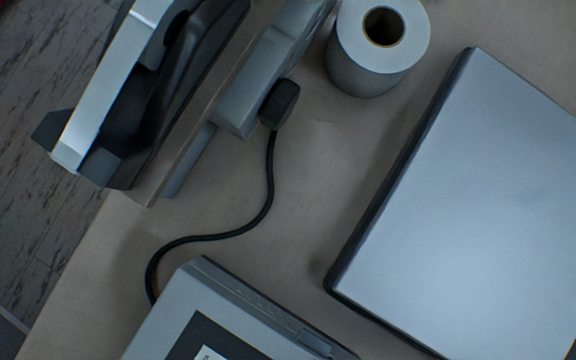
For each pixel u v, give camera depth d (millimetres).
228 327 392
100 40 1511
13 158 1481
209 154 550
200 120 362
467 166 495
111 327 535
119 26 308
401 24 465
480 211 493
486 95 500
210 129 522
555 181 497
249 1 344
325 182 552
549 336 487
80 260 539
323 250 547
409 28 459
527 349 486
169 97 317
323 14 460
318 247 547
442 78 563
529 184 496
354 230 529
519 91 501
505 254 491
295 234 548
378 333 544
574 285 491
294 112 555
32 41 1505
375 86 505
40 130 293
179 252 543
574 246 494
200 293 393
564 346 487
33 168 1482
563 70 569
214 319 392
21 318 1453
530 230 493
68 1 1516
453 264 489
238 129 410
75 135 288
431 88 562
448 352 483
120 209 543
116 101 342
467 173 494
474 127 497
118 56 282
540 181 496
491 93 500
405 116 559
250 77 398
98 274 538
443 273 488
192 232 544
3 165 1479
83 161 292
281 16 402
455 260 489
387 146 556
